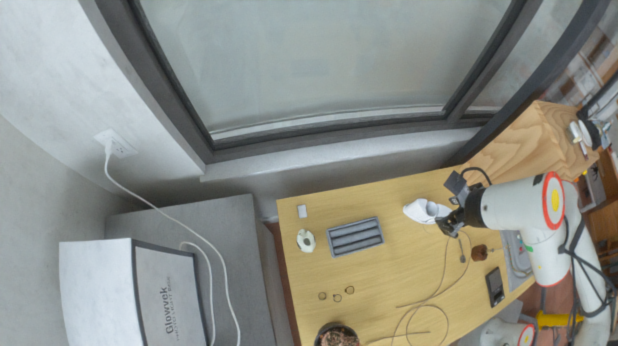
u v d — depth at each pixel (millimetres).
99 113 304
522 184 213
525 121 345
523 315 921
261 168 651
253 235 530
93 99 269
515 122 379
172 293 354
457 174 363
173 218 533
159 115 389
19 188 204
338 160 676
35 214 250
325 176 837
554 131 267
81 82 225
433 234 569
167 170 568
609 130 878
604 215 931
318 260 547
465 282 509
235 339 429
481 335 556
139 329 222
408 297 504
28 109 185
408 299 502
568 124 286
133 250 275
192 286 447
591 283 116
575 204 182
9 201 166
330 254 553
